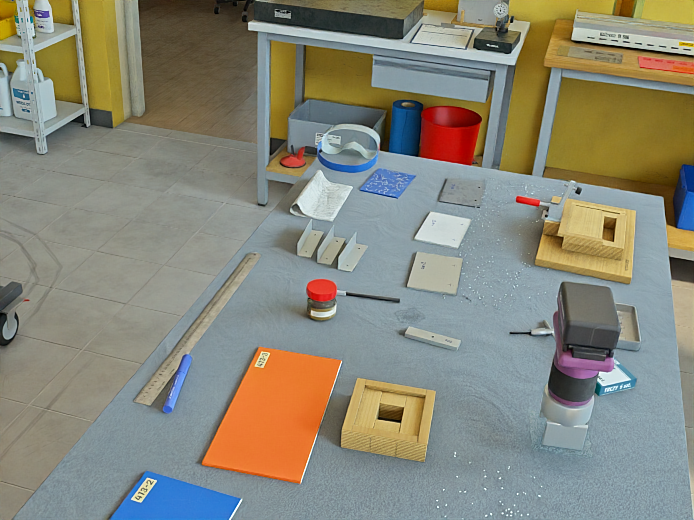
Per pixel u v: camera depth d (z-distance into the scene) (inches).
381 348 59.76
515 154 159.35
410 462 49.95
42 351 112.63
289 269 68.58
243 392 54.44
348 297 65.37
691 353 120.16
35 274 129.27
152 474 47.74
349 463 49.61
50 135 177.09
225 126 186.77
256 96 205.02
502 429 52.93
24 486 91.65
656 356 60.68
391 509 46.66
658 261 73.03
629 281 69.18
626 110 149.63
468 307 65.03
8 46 158.64
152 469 48.35
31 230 141.19
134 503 45.80
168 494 46.49
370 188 82.61
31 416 101.43
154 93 203.02
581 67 122.26
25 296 123.86
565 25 140.79
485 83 131.00
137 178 161.04
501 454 50.95
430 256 71.44
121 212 148.55
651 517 47.16
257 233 73.62
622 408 55.36
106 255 135.35
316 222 76.01
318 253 69.38
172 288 127.87
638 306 66.46
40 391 105.51
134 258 134.99
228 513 45.54
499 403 55.14
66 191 154.62
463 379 57.16
